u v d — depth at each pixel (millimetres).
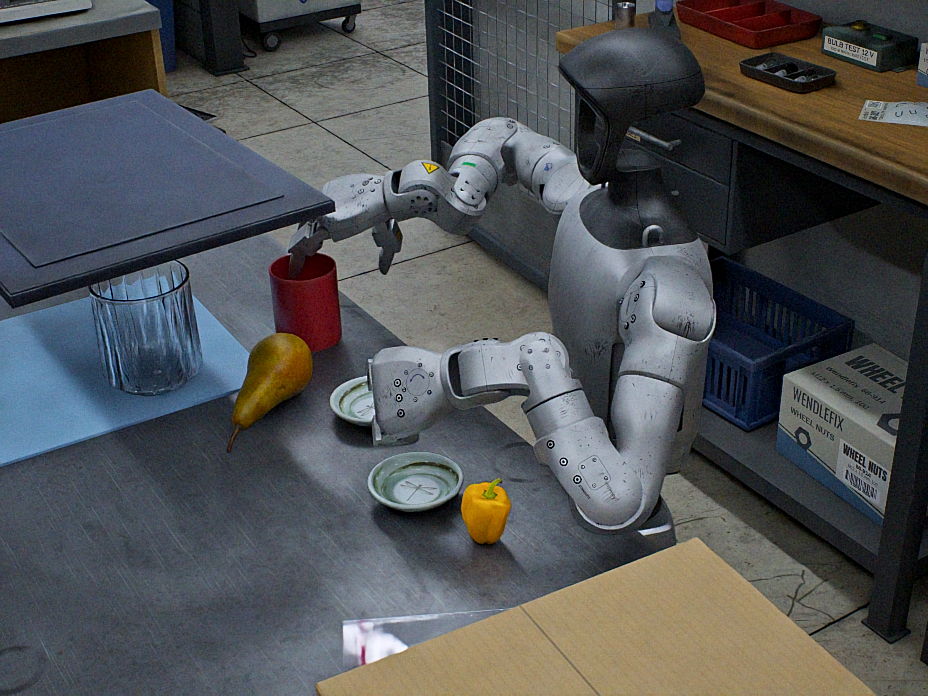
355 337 1648
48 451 1448
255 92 5225
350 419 1445
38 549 1300
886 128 2210
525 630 888
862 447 2467
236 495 1368
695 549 956
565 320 1396
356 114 4970
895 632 2452
